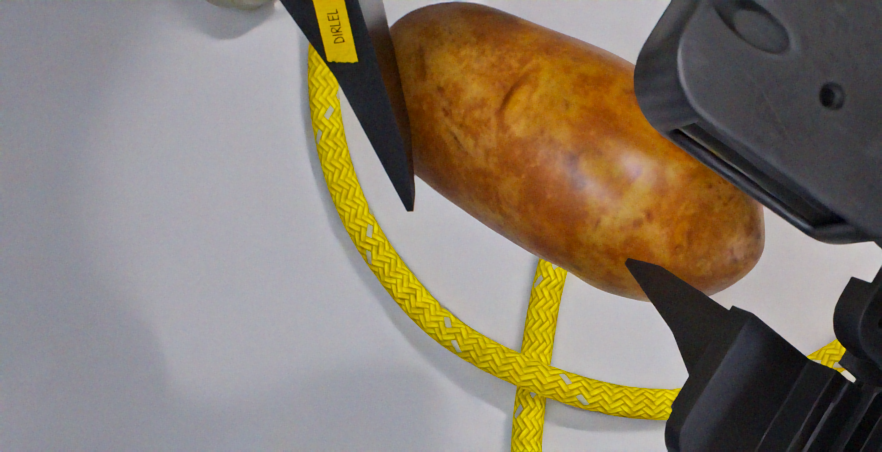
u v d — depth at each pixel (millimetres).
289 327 739
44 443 734
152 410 736
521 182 474
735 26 306
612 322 740
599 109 473
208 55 749
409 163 481
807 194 321
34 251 741
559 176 470
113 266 741
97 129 746
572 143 470
